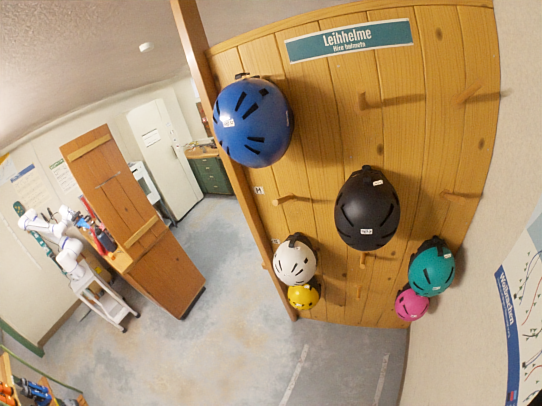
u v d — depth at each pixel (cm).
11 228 115.9
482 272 35.6
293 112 63.8
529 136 20.5
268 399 81.1
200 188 385.0
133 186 138.8
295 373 97.5
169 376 102.0
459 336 33.6
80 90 136.1
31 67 50.1
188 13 57.9
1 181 112.7
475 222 47.5
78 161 104.1
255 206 92.3
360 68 48.8
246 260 221.4
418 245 65.3
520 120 23.5
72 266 126.0
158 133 294.8
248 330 141.9
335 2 131.7
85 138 109.9
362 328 115.6
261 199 88.7
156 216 150.1
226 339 136.3
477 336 23.7
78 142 105.2
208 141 389.6
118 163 130.6
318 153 66.9
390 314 95.8
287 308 129.1
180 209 325.1
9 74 39.7
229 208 329.1
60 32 45.0
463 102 38.0
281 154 55.2
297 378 93.6
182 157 337.2
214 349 127.9
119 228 122.5
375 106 51.8
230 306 169.0
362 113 53.8
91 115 231.5
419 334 72.1
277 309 156.1
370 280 86.6
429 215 58.0
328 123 60.5
